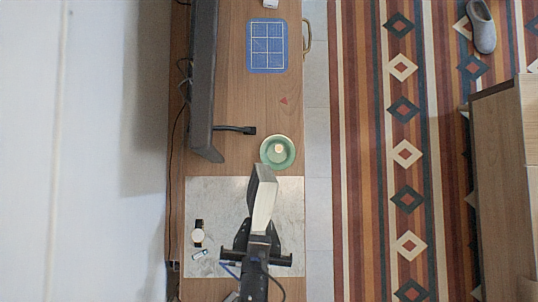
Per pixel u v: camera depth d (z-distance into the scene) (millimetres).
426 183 1642
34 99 399
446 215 1628
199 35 622
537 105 1255
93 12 555
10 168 359
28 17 389
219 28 676
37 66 405
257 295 657
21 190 377
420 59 1706
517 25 1735
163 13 1034
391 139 1660
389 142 1659
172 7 1126
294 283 1042
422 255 1606
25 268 385
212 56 619
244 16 1128
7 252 356
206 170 1073
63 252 464
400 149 1656
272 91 1103
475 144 1514
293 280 1043
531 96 1258
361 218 1618
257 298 654
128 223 725
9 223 358
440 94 1689
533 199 1217
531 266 1212
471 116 1536
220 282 1038
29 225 391
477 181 1501
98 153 575
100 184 583
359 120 1667
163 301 1042
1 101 346
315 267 1594
